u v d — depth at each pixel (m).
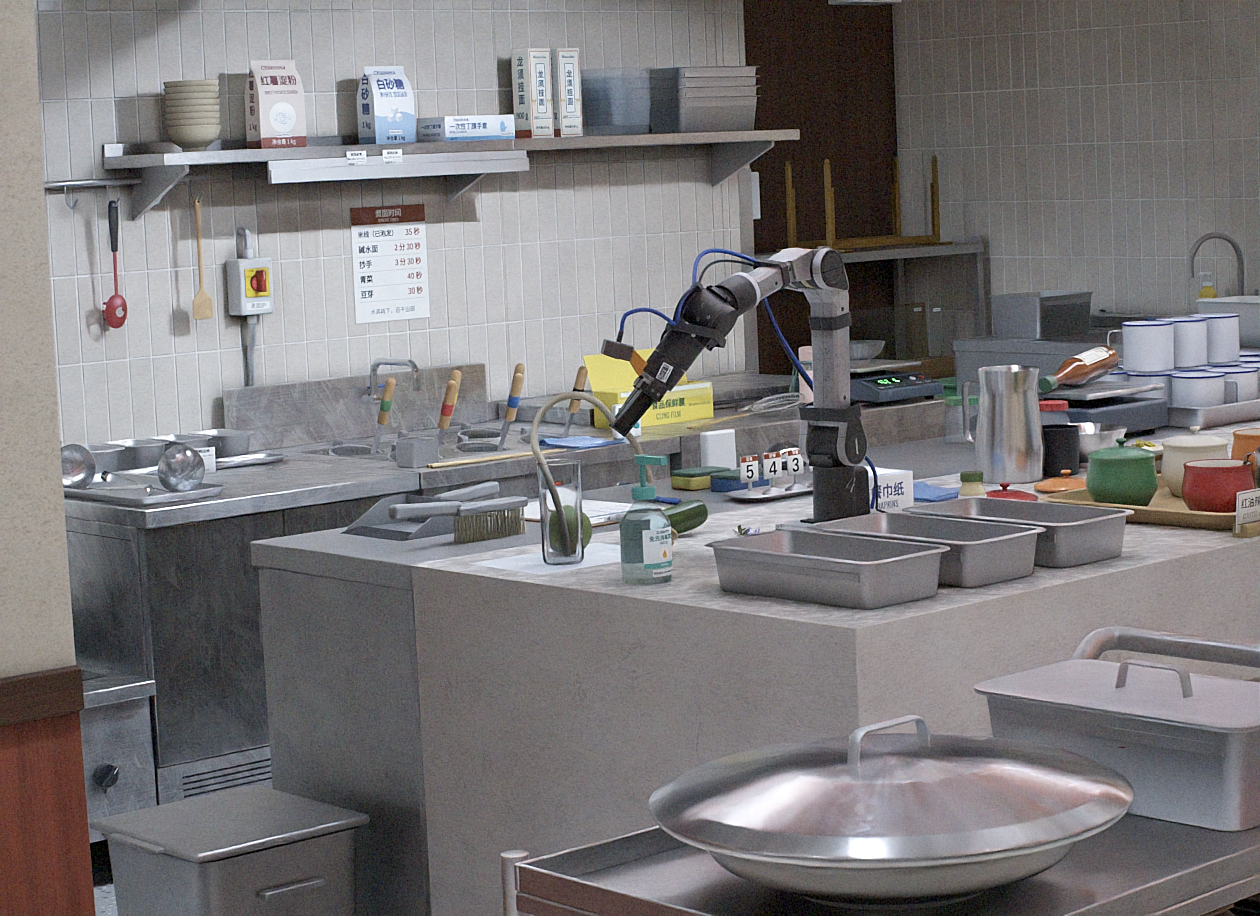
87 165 6.290
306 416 6.668
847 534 3.717
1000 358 9.197
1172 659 3.764
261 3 6.591
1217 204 9.298
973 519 3.805
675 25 7.532
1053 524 3.683
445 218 7.025
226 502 5.636
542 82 7.006
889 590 3.452
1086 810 2.102
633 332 7.498
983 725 3.492
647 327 7.531
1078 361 5.296
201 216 6.515
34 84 2.500
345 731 4.177
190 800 4.205
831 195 9.642
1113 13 9.539
